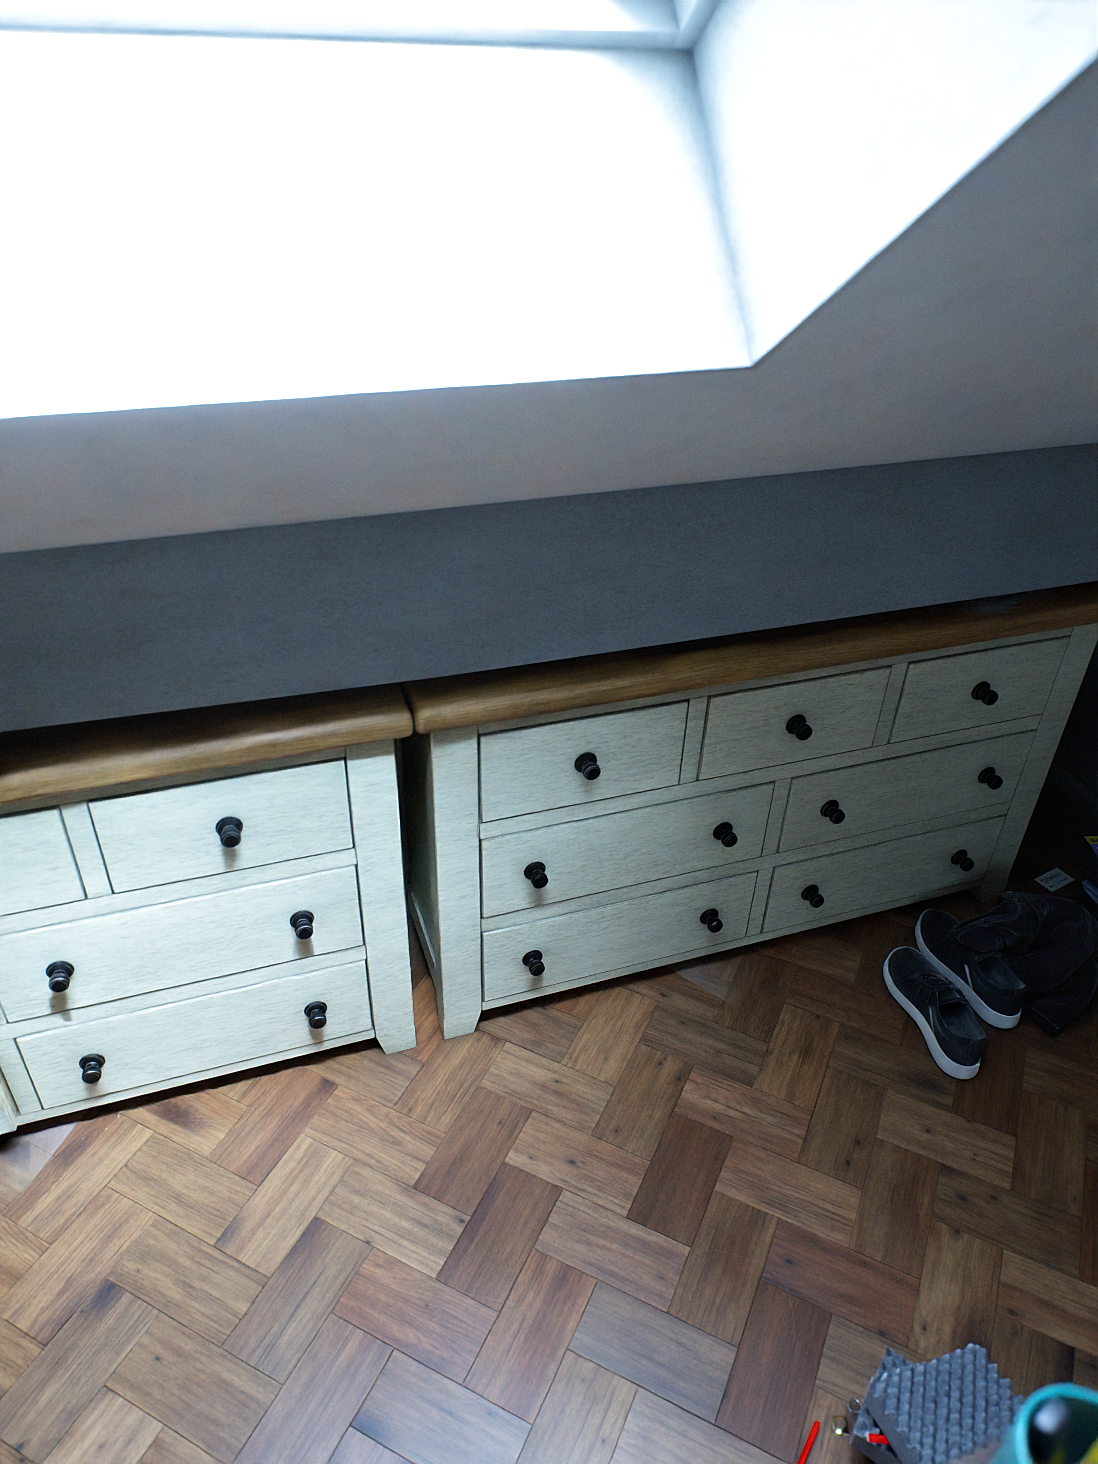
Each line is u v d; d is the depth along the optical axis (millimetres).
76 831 1453
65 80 870
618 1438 1410
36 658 1297
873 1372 1490
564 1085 1888
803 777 1895
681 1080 1904
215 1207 1671
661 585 1556
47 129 862
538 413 1066
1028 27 650
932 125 744
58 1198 1676
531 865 1779
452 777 1624
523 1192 1710
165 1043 1727
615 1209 1689
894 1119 1847
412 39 960
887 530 1644
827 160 865
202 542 1287
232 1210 1668
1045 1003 2041
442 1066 1915
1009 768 2086
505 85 983
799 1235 1661
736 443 1312
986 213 792
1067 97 651
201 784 1476
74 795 1421
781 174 931
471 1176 1731
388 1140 1783
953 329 1036
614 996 2068
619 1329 1531
